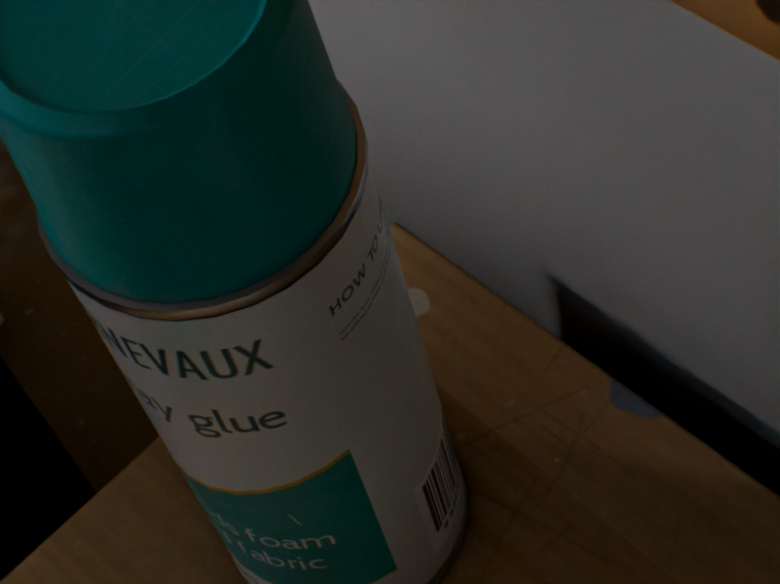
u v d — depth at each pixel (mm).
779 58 278
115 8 277
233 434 336
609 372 512
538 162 445
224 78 263
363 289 321
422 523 398
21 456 541
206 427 336
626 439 437
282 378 321
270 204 286
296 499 361
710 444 492
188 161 268
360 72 493
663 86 369
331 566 391
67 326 701
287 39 270
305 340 315
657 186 404
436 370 459
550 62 401
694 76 357
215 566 437
